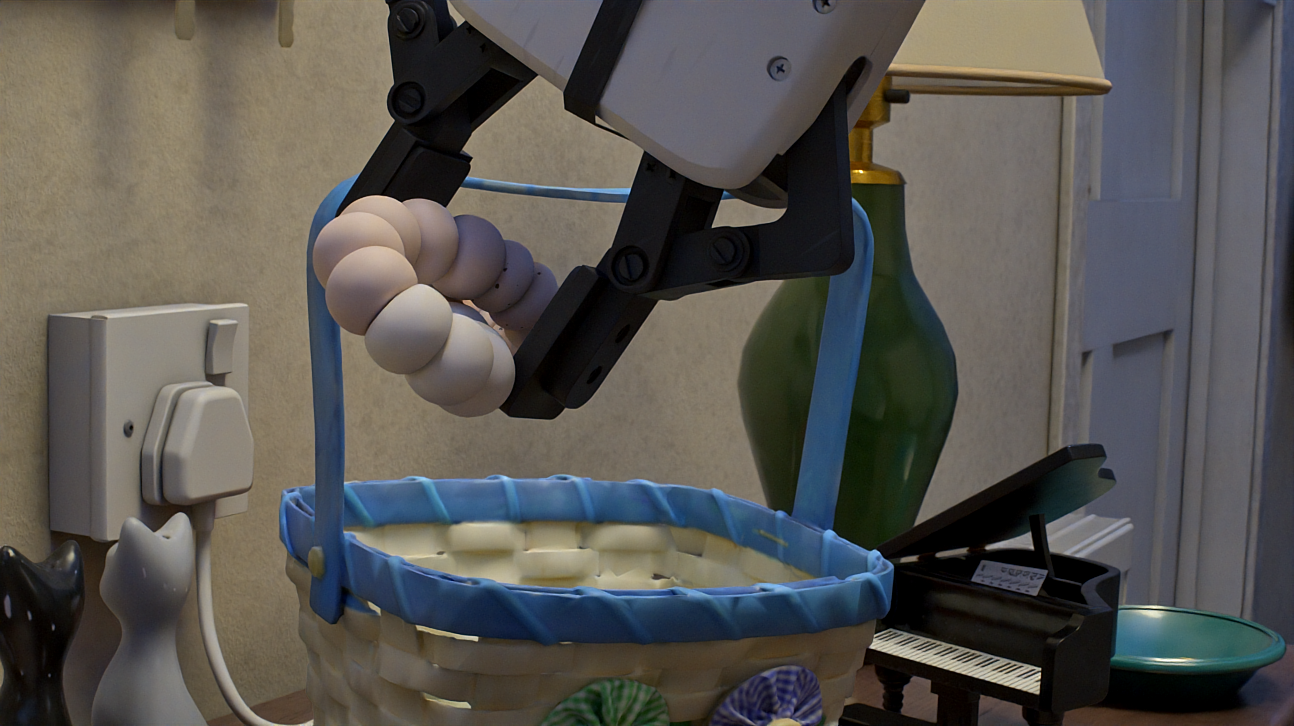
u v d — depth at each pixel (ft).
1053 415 6.496
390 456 3.329
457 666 1.939
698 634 2.013
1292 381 10.314
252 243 2.981
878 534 3.234
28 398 2.597
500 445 3.624
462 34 1.628
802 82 1.507
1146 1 8.667
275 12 2.985
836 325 2.395
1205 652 3.223
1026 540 5.590
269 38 2.978
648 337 4.083
